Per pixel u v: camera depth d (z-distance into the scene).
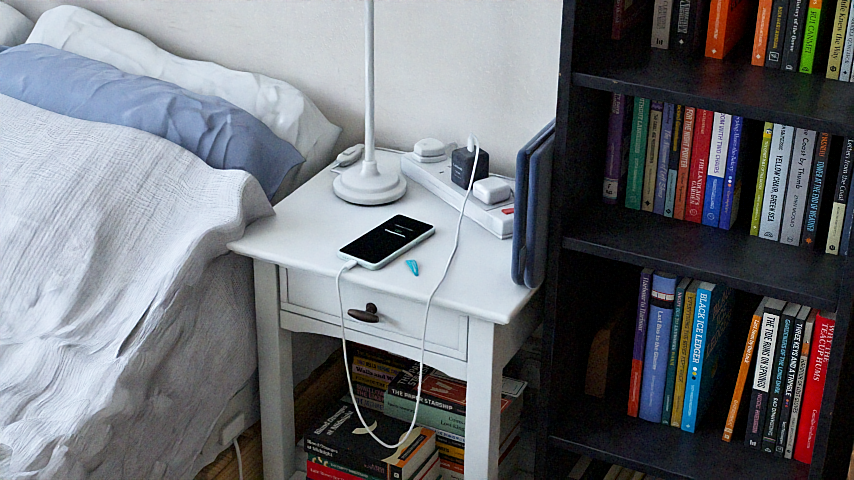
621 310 2.228
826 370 2.019
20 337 2.076
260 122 2.325
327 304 2.145
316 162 2.392
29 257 2.127
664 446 2.128
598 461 2.366
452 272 2.069
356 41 2.394
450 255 2.114
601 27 1.947
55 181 2.179
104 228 2.152
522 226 1.974
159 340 2.021
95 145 2.232
